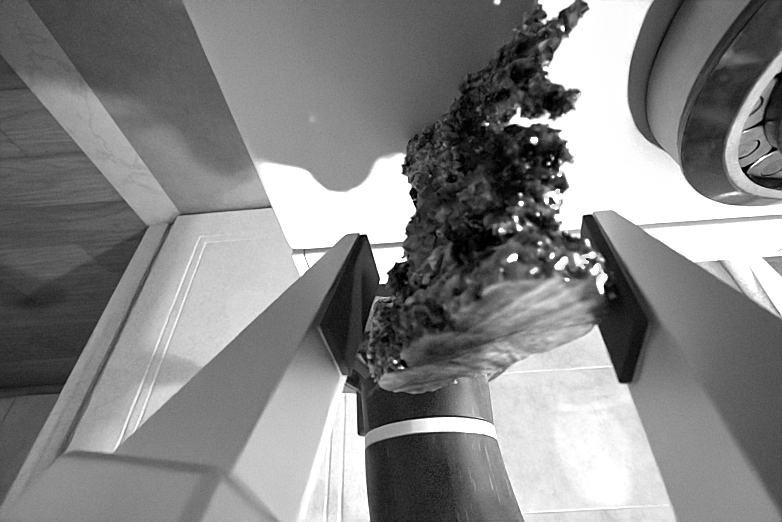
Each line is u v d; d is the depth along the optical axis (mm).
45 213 1243
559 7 87
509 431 855
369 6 85
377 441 336
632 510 746
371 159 119
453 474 293
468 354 69
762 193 101
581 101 106
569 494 770
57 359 2156
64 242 1361
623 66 99
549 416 870
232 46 90
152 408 835
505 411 884
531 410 882
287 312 67
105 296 1655
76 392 911
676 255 58
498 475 310
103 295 1648
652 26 91
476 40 92
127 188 1167
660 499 755
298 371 58
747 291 876
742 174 95
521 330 62
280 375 54
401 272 86
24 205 1211
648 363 53
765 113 87
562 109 67
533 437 844
